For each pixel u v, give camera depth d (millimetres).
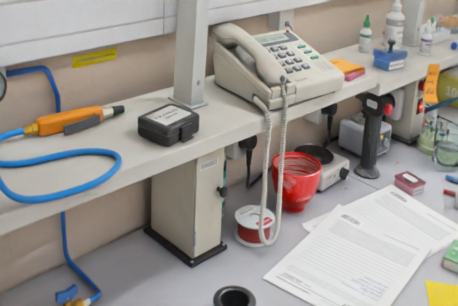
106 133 951
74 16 923
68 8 913
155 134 925
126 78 1098
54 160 860
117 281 1052
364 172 1453
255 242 1173
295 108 1112
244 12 1195
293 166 1341
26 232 1022
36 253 1047
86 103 1048
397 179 1419
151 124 926
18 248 1018
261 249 1165
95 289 1004
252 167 1429
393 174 1481
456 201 1351
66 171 834
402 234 1240
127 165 862
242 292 1048
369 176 1449
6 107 943
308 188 1253
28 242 1030
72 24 924
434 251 1194
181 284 1057
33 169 833
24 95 960
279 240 1197
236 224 1237
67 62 1002
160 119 939
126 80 1099
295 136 1526
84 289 1028
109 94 1079
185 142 941
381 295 1060
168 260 1115
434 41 1638
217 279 1076
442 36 1666
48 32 898
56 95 986
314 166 1315
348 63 1307
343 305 1031
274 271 1102
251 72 1091
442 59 1519
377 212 1311
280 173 1110
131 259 1110
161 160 898
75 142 915
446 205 1363
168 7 1052
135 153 896
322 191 1382
